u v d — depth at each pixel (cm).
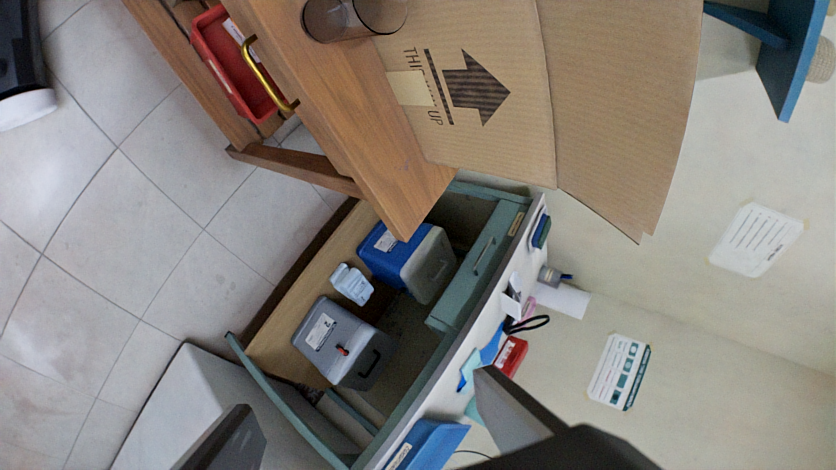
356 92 32.3
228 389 81.5
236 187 96.3
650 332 101.2
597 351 107.4
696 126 45.7
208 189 88.4
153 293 79.3
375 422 122.5
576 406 97.7
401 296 159.9
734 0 23.2
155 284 79.5
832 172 24.4
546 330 122.2
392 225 44.4
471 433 106.7
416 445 62.2
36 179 42.7
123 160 63.4
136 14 43.5
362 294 121.1
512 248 82.9
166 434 65.4
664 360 91.7
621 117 20.1
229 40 65.0
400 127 39.2
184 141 77.4
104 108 54.4
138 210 70.8
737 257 57.6
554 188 33.4
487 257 86.6
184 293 88.7
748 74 29.8
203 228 90.5
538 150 30.6
